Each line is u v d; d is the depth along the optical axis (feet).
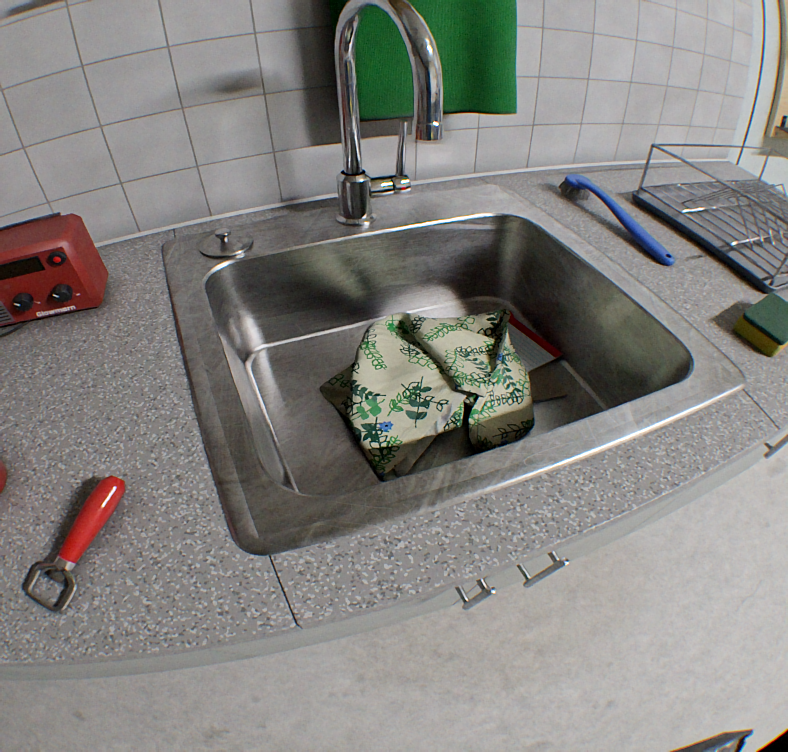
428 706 2.804
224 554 1.111
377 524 1.148
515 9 1.540
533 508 1.155
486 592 1.620
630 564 3.522
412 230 2.146
